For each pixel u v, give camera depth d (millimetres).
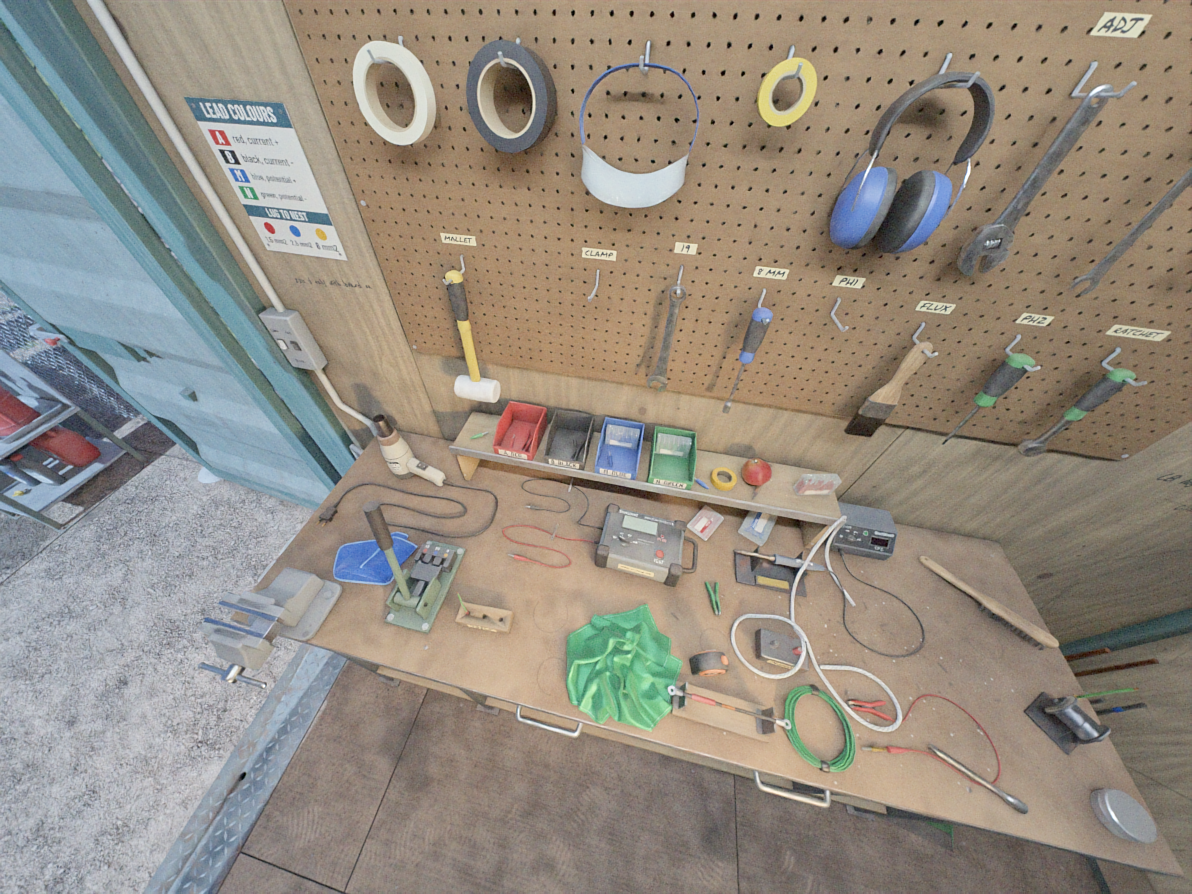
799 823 1263
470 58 525
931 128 475
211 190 767
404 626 844
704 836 1240
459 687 786
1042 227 519
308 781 1314
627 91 515
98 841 1199
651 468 907
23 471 1922
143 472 2220
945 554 994
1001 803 663
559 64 510
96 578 1786
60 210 954
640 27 468
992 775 690
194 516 2027
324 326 997
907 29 422
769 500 910
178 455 2313
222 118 669
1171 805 1041
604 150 570
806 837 1240
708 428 960
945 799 667
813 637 851
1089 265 537
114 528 1967
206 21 573
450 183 652
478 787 1314
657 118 544
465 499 1088
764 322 625
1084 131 416
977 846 1225
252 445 1651
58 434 1957
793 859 1205
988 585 937
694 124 525
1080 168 469
